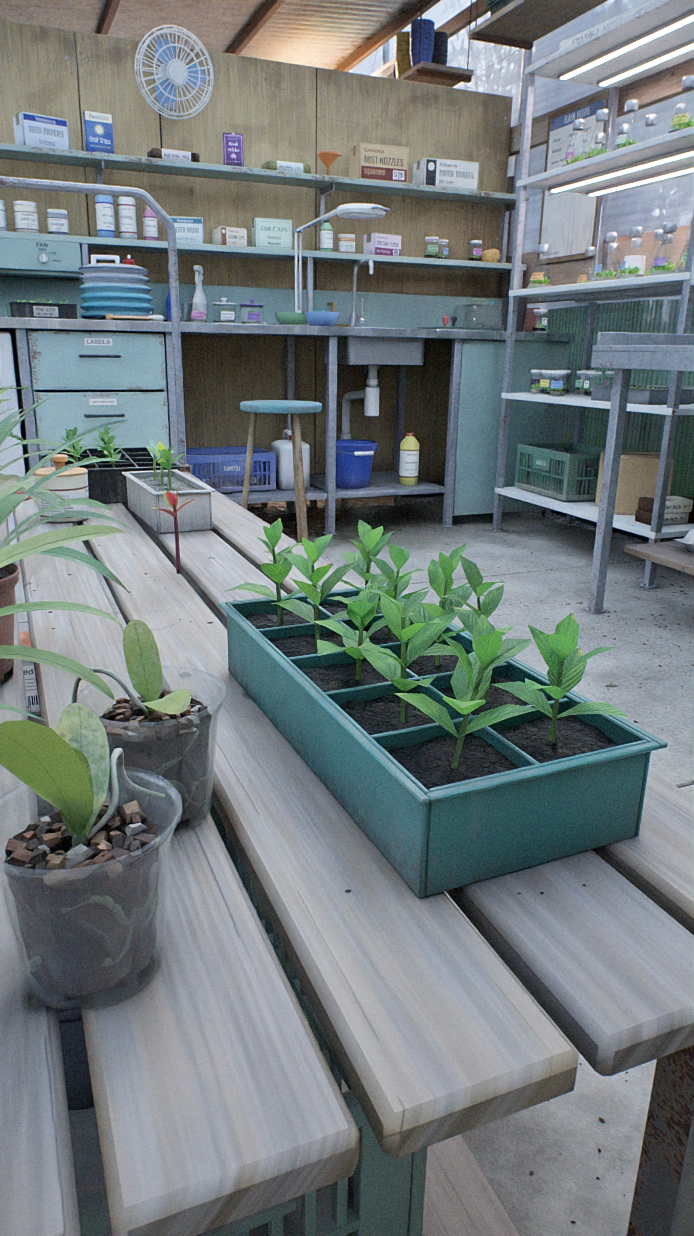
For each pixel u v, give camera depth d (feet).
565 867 1.301
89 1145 2.152
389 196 13.075
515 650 1.566
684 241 10.460
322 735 1.507
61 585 2.786
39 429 10.126
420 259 12.723
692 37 9.331
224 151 11.527
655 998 1.039
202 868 1.282
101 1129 0.863
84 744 1.075
